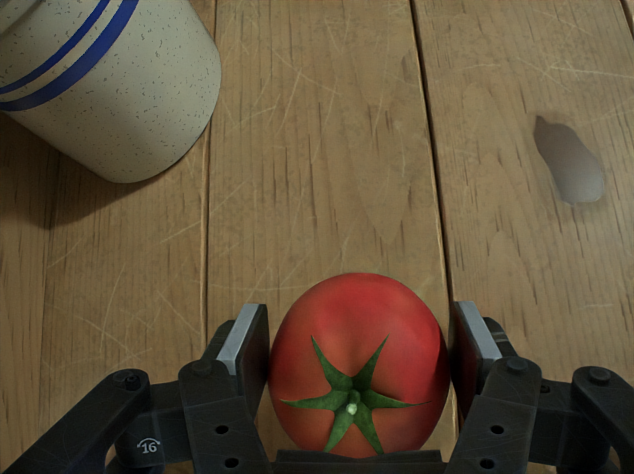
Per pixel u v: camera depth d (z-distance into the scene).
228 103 0.330
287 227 0.297
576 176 0.264
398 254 0.278
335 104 0.311
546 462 0.100
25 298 0.304
